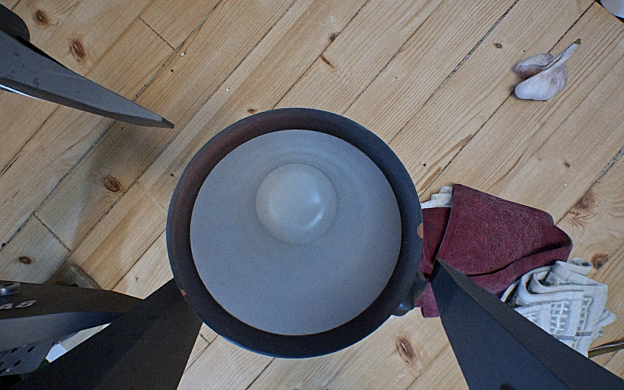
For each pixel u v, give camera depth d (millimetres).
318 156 104
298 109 67
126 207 384
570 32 364
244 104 381
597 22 363
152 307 71
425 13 374
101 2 396
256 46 383
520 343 64
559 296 289
